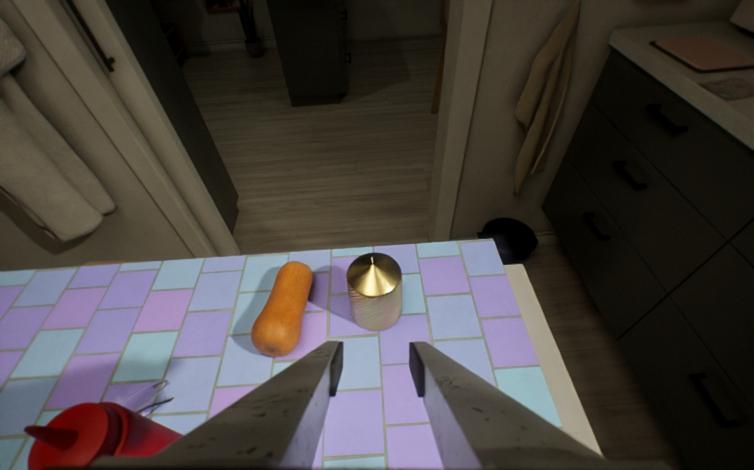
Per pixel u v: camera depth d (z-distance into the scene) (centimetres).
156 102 105.4
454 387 9.4
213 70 310.2
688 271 78.3
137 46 109.5
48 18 81.2
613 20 90.9
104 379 42.2
